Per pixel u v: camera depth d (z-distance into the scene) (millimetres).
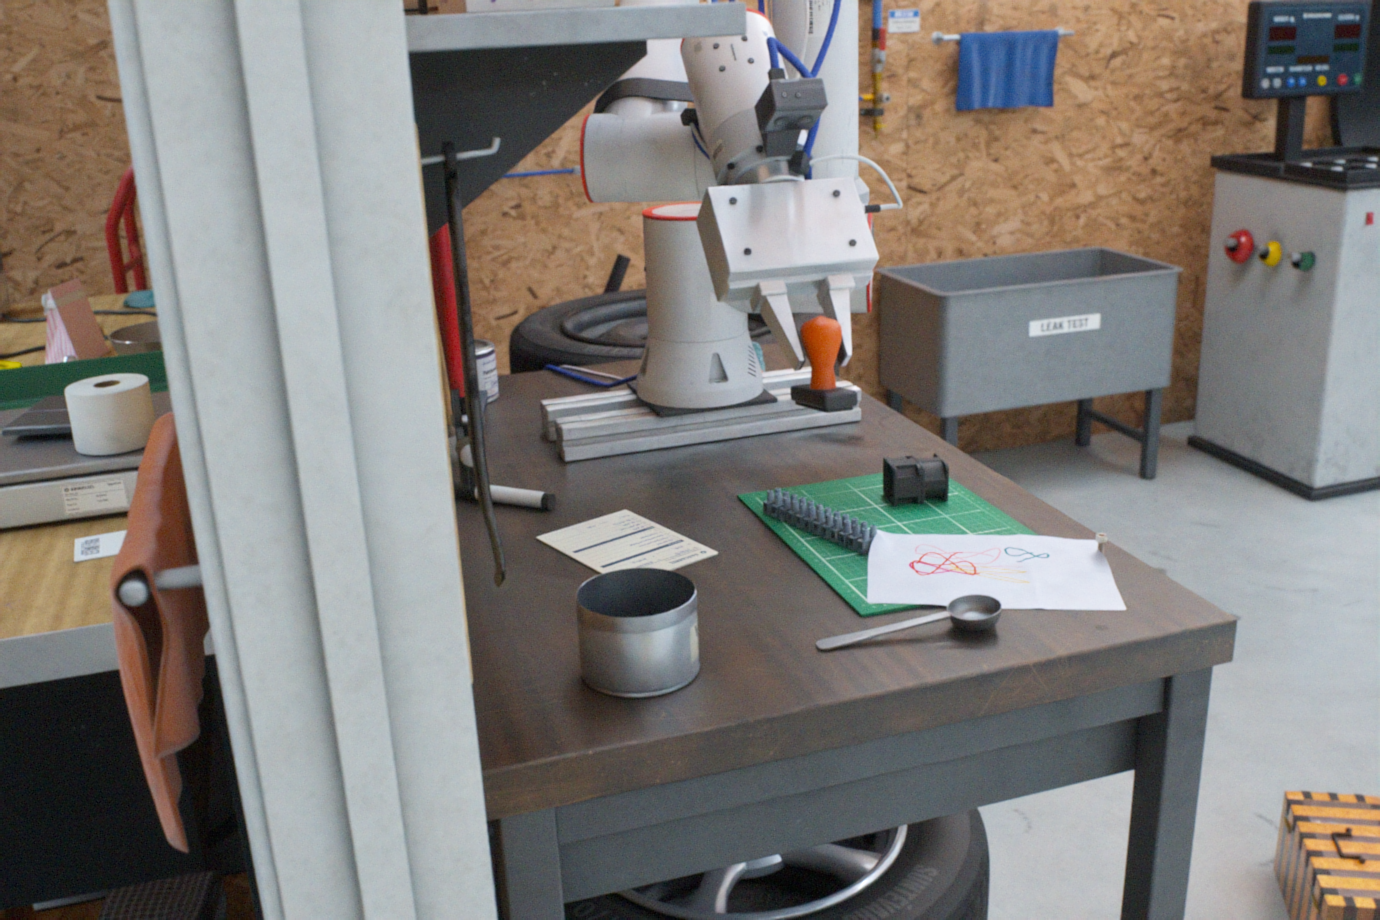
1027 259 3905
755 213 990
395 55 625
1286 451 3689
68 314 1900
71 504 1278
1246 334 3784
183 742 778
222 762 2015
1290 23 3601
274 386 654
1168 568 3234
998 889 2097
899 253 3824
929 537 1216
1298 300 3564
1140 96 3911
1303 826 1969
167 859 1222
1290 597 3051
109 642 1072
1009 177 3859
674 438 1501
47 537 1256
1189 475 3845
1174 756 1073
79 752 1166
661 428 1500
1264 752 2436
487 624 1088
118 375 1337
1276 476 3729
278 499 672
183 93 601
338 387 652
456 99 866
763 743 938
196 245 623
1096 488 3775
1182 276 4150
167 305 633
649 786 920
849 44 1374
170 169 609
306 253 628
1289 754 2426
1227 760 2417
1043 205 3921
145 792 1196
